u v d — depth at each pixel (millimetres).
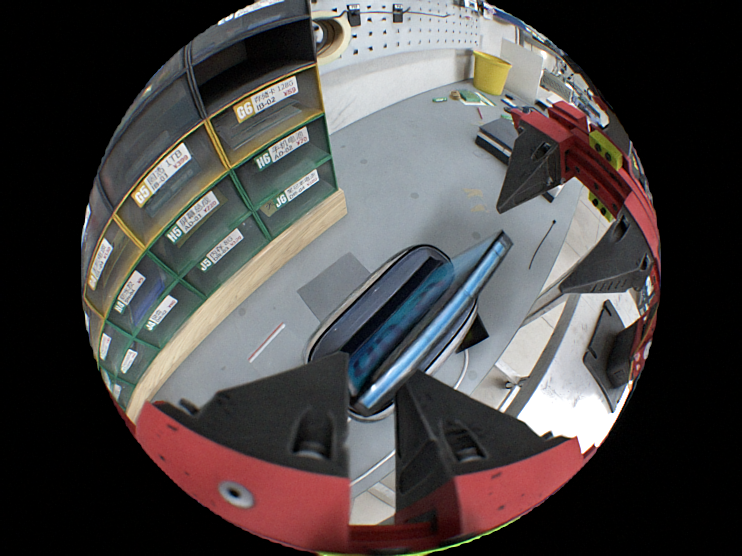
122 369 175
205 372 282
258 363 291
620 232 79
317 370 76
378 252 355
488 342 294
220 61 199
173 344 253
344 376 76
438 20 366
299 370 72
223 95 158
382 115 512
